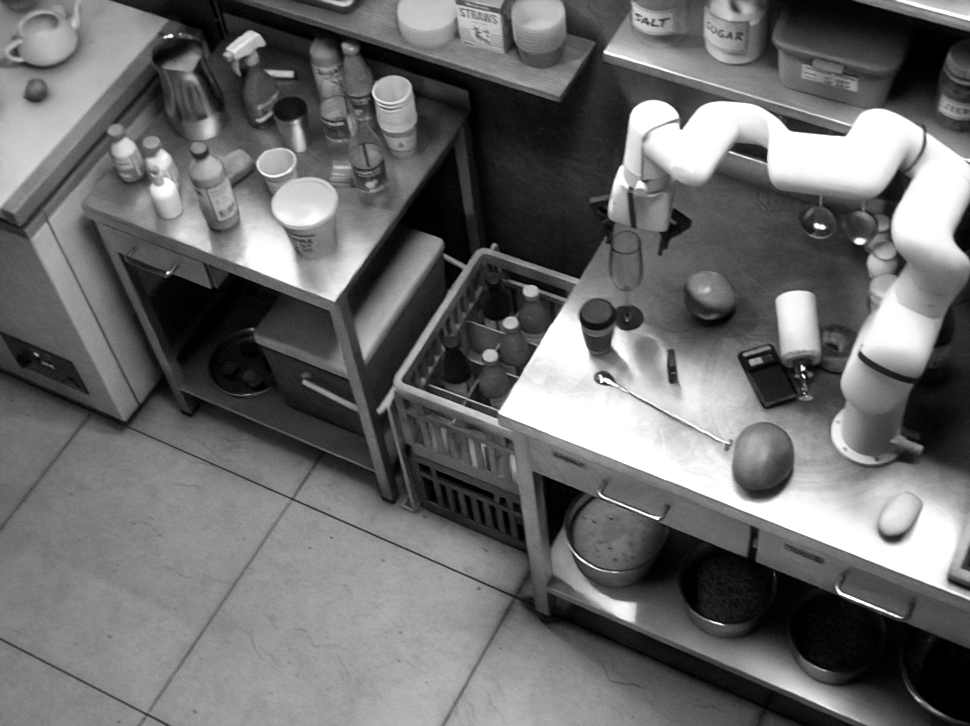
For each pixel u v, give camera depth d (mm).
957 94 2266
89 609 3451
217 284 3113
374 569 3451
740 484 2483
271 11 2965
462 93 3126
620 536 3155
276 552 3498
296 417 3556
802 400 2597
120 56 3255
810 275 2771
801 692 2996
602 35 2819
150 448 3697
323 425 3537
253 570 3475
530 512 2932
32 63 3224
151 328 3440
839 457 2542
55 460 3699
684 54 2481
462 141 3195
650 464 2564
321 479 3604
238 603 3428
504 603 3374
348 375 3136
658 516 2613
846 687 2994
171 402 3773
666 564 3185
